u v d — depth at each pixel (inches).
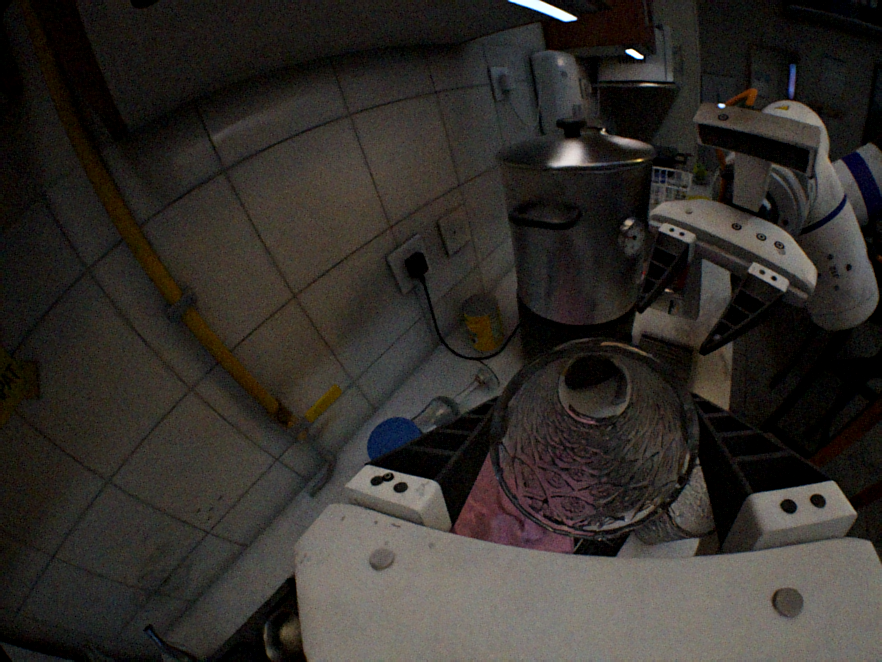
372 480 3.32
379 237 18.74
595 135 12.32
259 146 11.07
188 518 11.94
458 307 27.70
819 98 29.88
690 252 7.03
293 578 13.59
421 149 18.79
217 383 12.84
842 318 5.93
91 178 5.00
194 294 10.35
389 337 22.13
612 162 9.80
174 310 9.20
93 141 5.07
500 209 28.31
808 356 42.38
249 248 12.56
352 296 18.54
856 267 4.85
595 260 13.09
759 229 5.45
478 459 4.29
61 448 5.83
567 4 9.66
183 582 11.33
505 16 11.58
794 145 3.29
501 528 13.64
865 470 20.10
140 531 9.24
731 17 33.89
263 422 15.59
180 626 10.20
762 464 2.03
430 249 22.70
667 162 44.57
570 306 15.42
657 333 21.72
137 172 7.09
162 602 9.73
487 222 27.30
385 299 20.77
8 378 3.61
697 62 33.60
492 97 22.22
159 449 10.43
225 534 14.17
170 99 6.26
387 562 1.99
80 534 6.01
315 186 14.23
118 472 8.44
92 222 6.13
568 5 9.80
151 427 10.02
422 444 4.35
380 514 2.68
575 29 22.48
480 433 4.41
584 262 13.31
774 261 4.86
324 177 14.43
